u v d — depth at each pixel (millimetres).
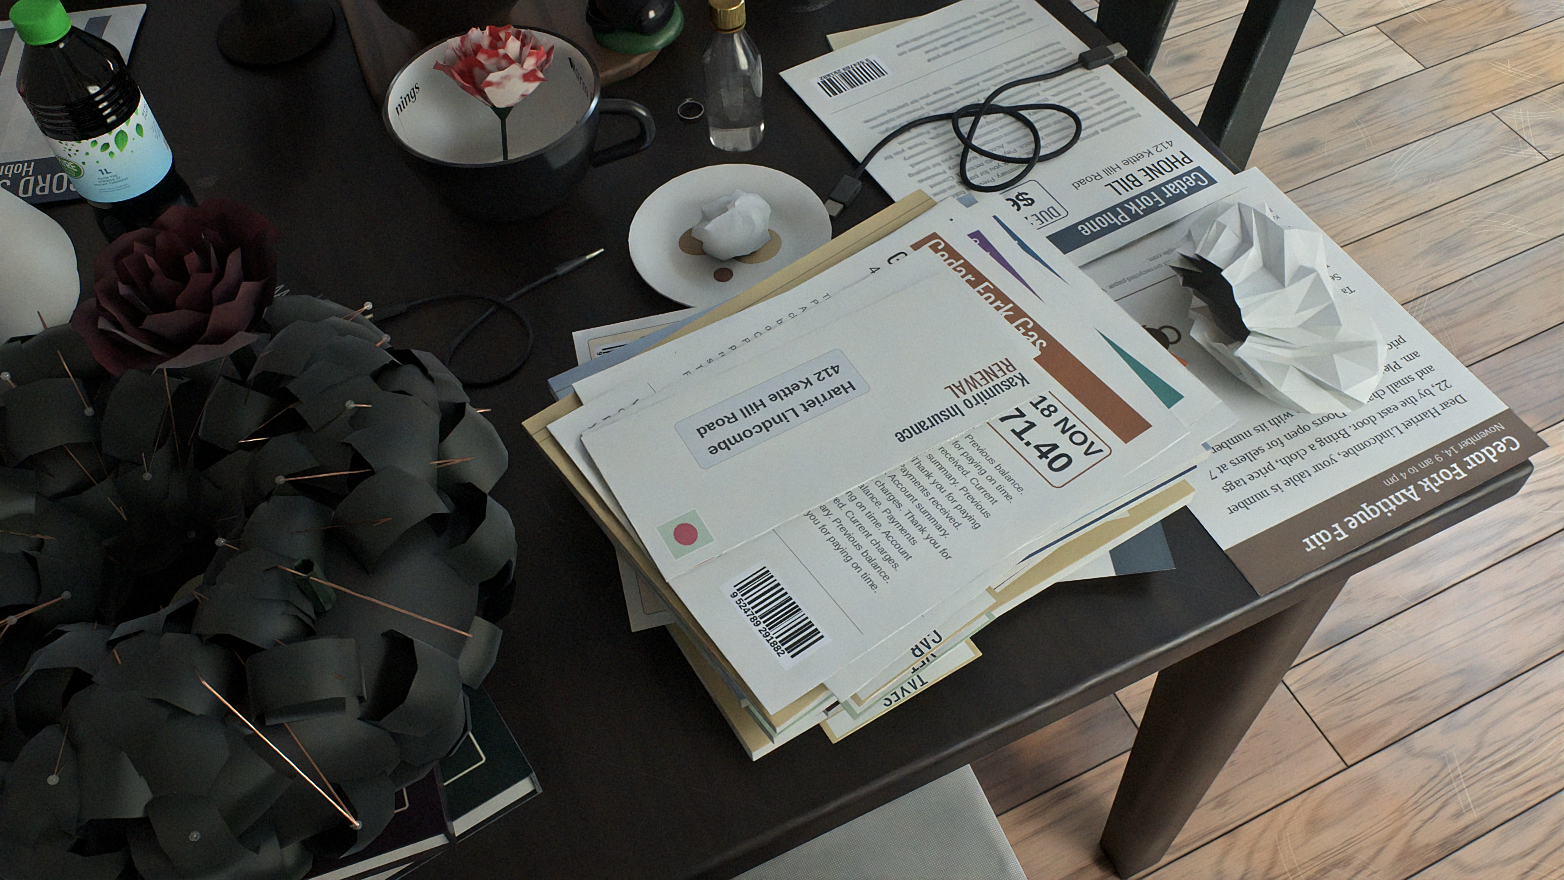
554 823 692
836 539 703
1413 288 1906
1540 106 2122
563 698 733
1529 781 1478
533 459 827
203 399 654
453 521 631
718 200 921
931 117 983
